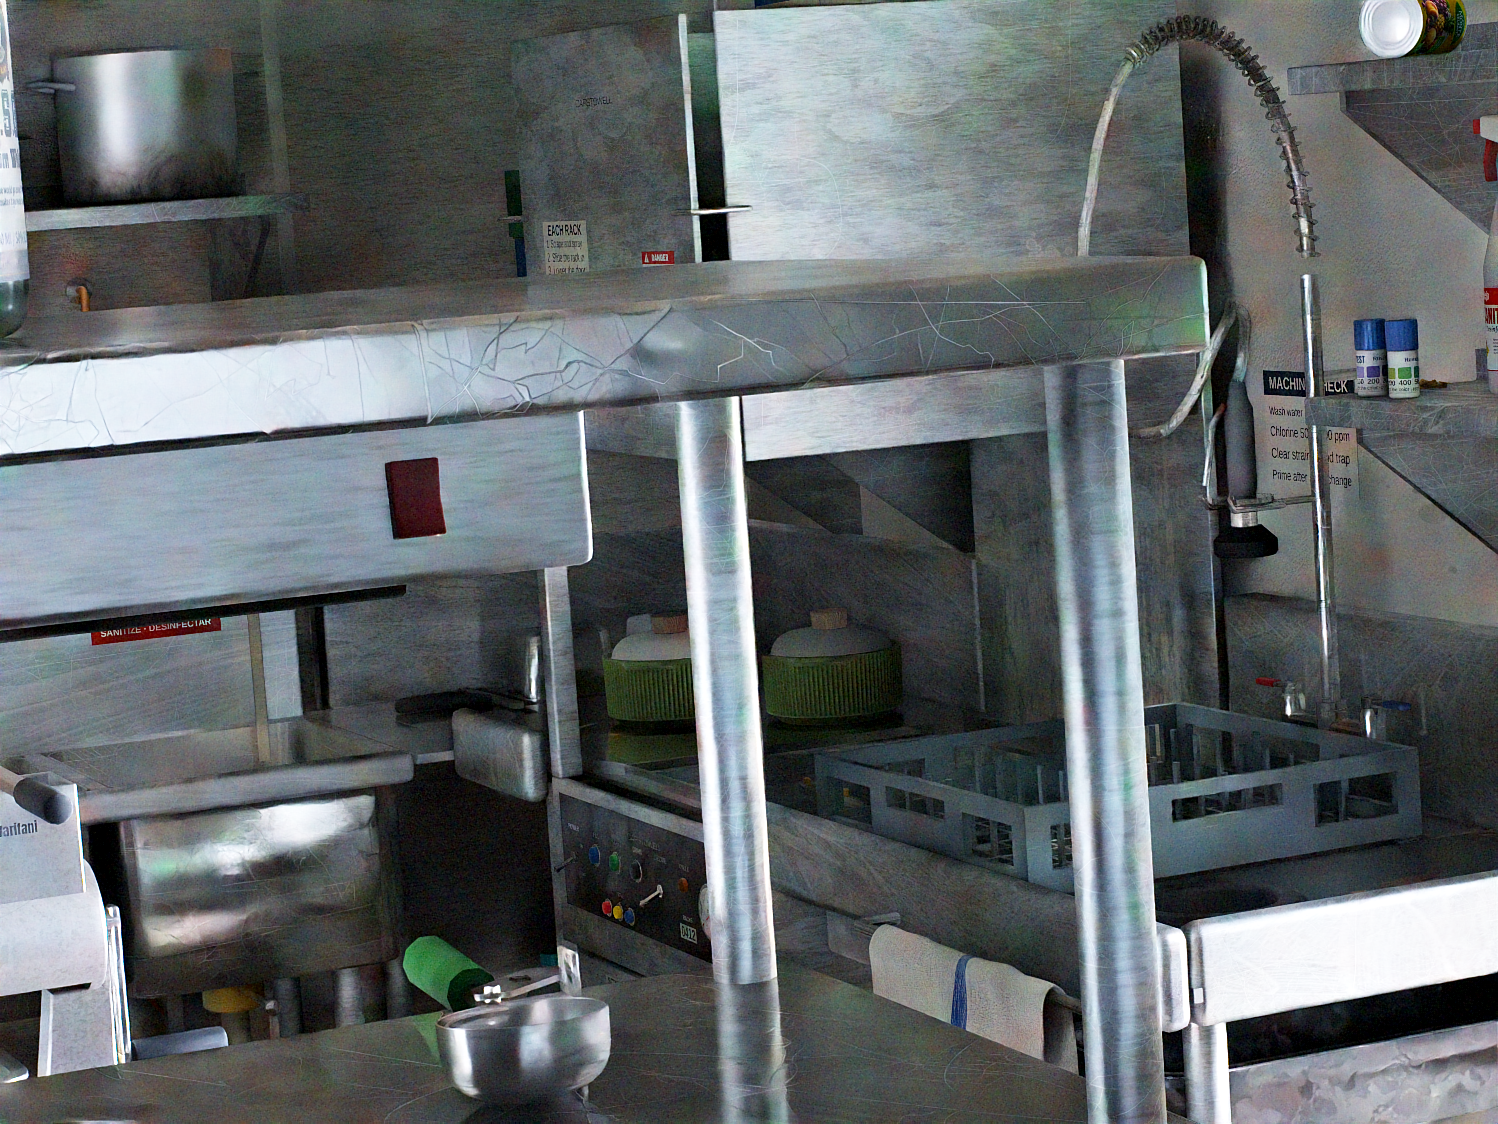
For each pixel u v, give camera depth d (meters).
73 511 1.103
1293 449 4.539
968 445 5.273
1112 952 1.168
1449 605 4.273
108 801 5.037
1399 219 4.283
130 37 5.593
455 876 5.901
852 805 4.852
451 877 5.898
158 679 5.586
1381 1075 3.658
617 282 1.270
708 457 1.425
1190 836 3.986
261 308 1.252
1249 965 3.479
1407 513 4.331
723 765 1.438
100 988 3.012
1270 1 4.483
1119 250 4.531
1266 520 4.616
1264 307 4.568
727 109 4.306
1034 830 3.904
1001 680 5.159
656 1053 1.343
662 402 1.072
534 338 1.053
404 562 1.147
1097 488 1.152
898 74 4.393
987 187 4.451
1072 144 4.495
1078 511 1.154
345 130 5.741
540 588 4.914
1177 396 4.579
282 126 5.697
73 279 5.579
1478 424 3.778
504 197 5.855
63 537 1.103
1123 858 1.165
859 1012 1.385
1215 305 4.672
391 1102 1.298
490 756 5.075
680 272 1.338
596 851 4.813
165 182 5.324
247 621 5.636
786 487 5.624
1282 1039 3.903
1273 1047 3.899
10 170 1.114
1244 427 4.256
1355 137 4.347
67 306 5.583
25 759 5.425
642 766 5.008
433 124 5.799
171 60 5.315
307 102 5.713
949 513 5.268
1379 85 3.875
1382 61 3.866
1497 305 3.894
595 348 1.060
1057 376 1.152
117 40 5.585
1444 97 4.040
